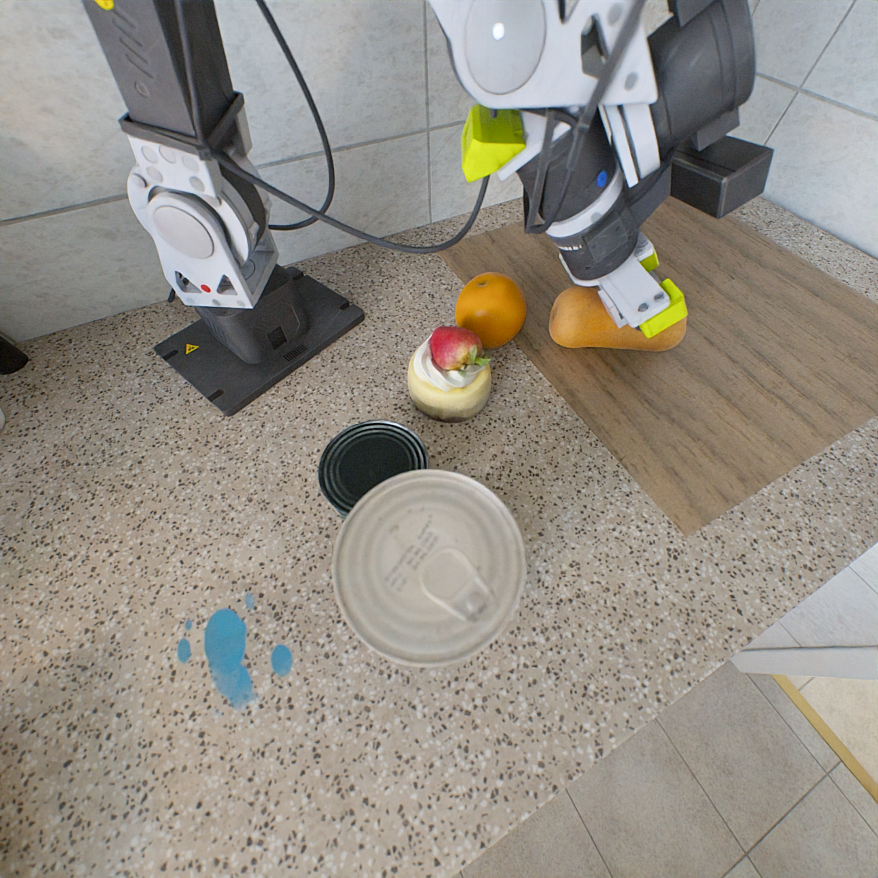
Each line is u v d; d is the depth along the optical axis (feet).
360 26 1.067
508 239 1.574
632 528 0.943
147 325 1.301
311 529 0.936
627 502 0.978
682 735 3.092
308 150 1.234
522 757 0.712
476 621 0.500
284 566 0.889
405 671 0.782
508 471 1.022
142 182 0.780
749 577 0.884
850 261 1.517
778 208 1.719
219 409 1.083
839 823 2.828
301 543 0.918
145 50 0.599
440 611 0.510
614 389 1.167
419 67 1.204
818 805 2.878
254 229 0.892
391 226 1.575
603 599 0.857
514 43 0.542
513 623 0.830
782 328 1.311
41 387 1.159
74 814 0.668
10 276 1.125
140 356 1.227
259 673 0.779
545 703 0.756
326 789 0.687
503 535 0.564
